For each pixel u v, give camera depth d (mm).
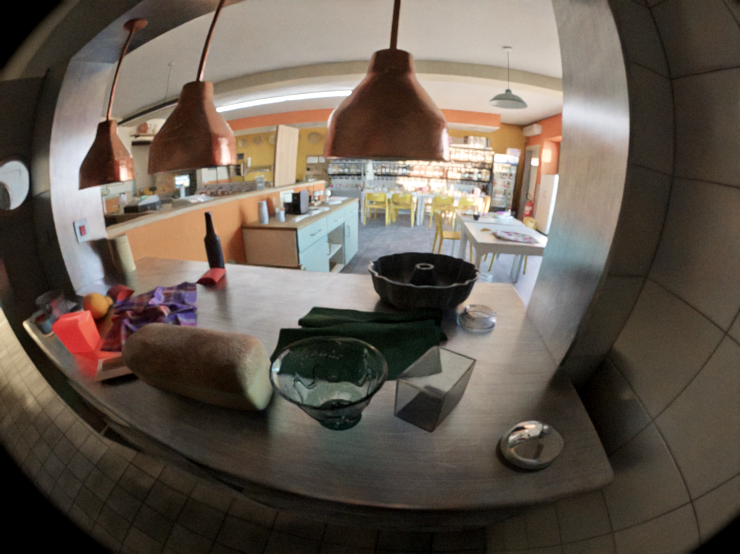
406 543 497
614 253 347
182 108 320
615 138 296
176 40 1269
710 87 140
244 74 2762
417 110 297
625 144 276
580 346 421
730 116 131
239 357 286
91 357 297
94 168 349
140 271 730
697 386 189
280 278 773
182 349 273
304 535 488
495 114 5451
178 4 239
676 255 289
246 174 7406
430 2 1303
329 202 2874
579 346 422
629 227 329
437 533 548
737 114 116
